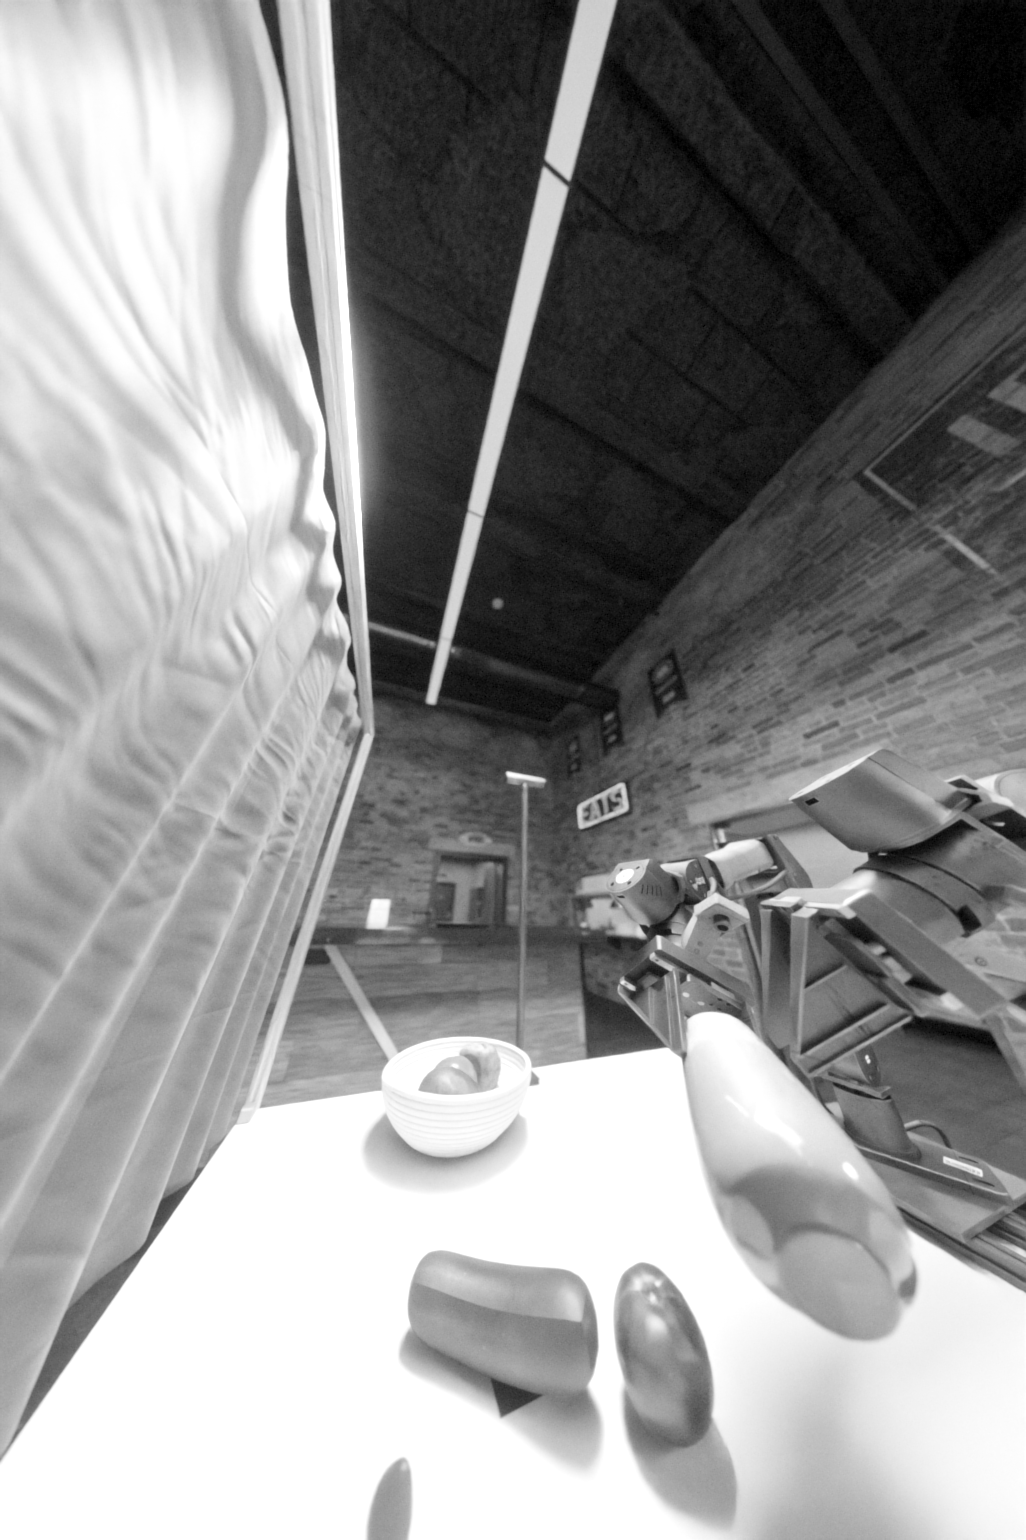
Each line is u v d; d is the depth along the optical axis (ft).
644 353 7.863
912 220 6.296
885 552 7.004
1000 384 5.914
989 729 5.244
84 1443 0.612
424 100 5.461
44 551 0.415
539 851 18.331
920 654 6.172
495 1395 0.686
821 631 7.866
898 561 6.766
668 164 5.880
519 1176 1.257
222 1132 1.416
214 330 0.622
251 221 0.630
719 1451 0.622
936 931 0.623
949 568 6.045
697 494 10.331
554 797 20.090
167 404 0.553
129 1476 0.578
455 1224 1.058
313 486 1.076
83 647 0.463
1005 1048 4.539
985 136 5.609
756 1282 0.912
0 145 0.312
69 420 0.436
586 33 3.152
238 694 0.921
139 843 0.631
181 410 0.575
